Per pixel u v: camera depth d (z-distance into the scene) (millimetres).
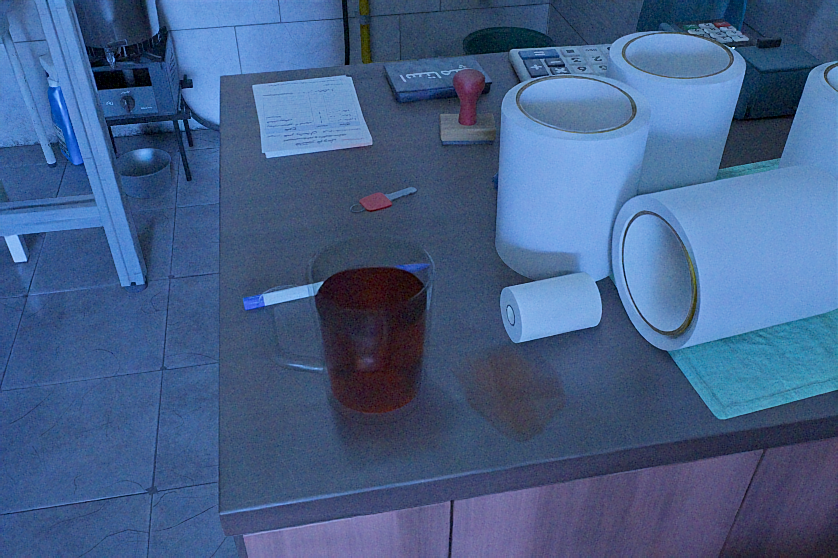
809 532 575
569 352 527
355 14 2127
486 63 889
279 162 721
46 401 1447
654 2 1455
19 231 1548
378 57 2218
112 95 1865
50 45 1339
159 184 1963
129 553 1205
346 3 2067
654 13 1458
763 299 478
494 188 686
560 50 874
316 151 735
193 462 1338
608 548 536
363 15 2087
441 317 555
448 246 620
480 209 660
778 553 587
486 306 564
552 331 523
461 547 501
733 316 478
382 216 653
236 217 653
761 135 757
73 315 1632
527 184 542
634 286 547
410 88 807
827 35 1131
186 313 1635
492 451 463
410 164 718
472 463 456
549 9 2230
